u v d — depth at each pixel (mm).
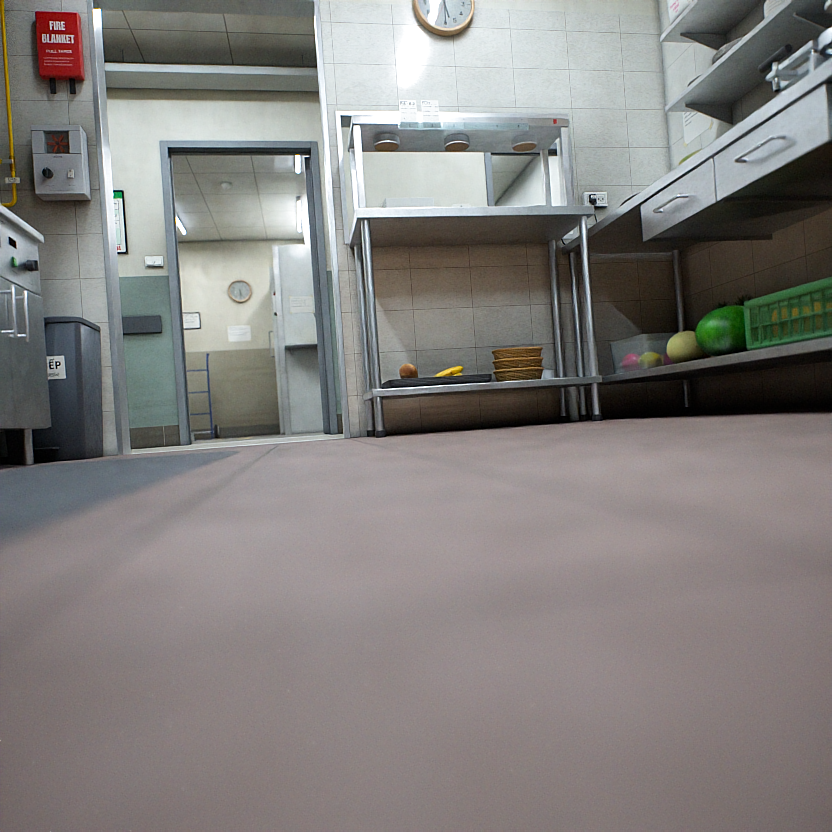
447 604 217
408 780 112
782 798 100
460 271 3216
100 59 2998
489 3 3266
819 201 2156
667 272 3413
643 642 170
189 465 1273
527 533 334
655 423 1971
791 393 2692
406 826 100
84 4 2930
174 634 205
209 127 4632
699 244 3230
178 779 118
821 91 1651
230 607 233
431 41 3210
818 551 253
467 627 192
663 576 233
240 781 116
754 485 452
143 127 4554
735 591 208
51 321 2555
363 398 3091
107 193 2959
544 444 1206
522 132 3033
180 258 8794
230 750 128
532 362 2958
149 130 4560
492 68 3263
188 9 3104
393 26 3178
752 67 2609
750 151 1861
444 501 486
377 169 4840
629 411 3361
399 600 226
